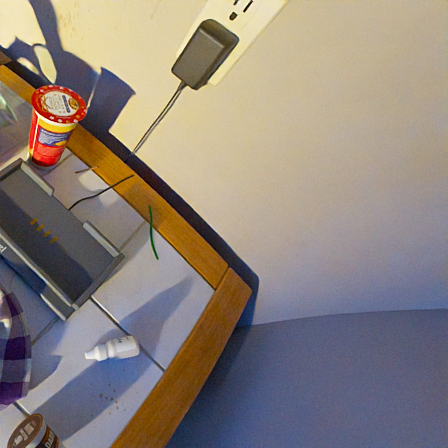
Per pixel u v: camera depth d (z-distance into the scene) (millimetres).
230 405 413
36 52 480
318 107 257
